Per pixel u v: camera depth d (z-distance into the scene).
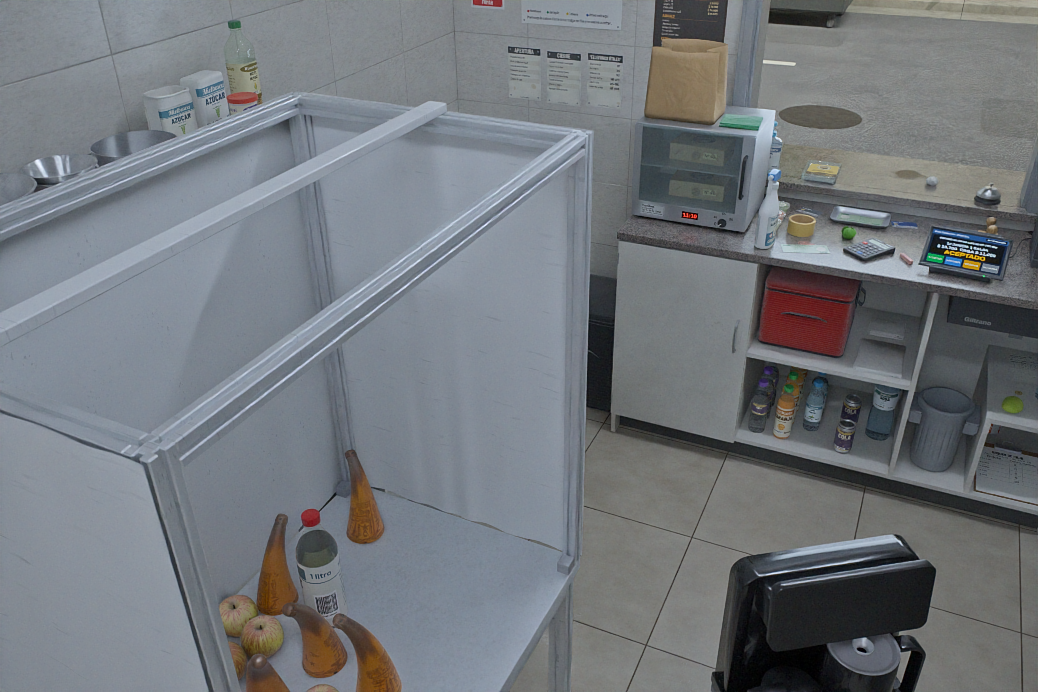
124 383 1.458
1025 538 3.112
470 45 3.727
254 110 1.570
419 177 1.638
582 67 3.565
